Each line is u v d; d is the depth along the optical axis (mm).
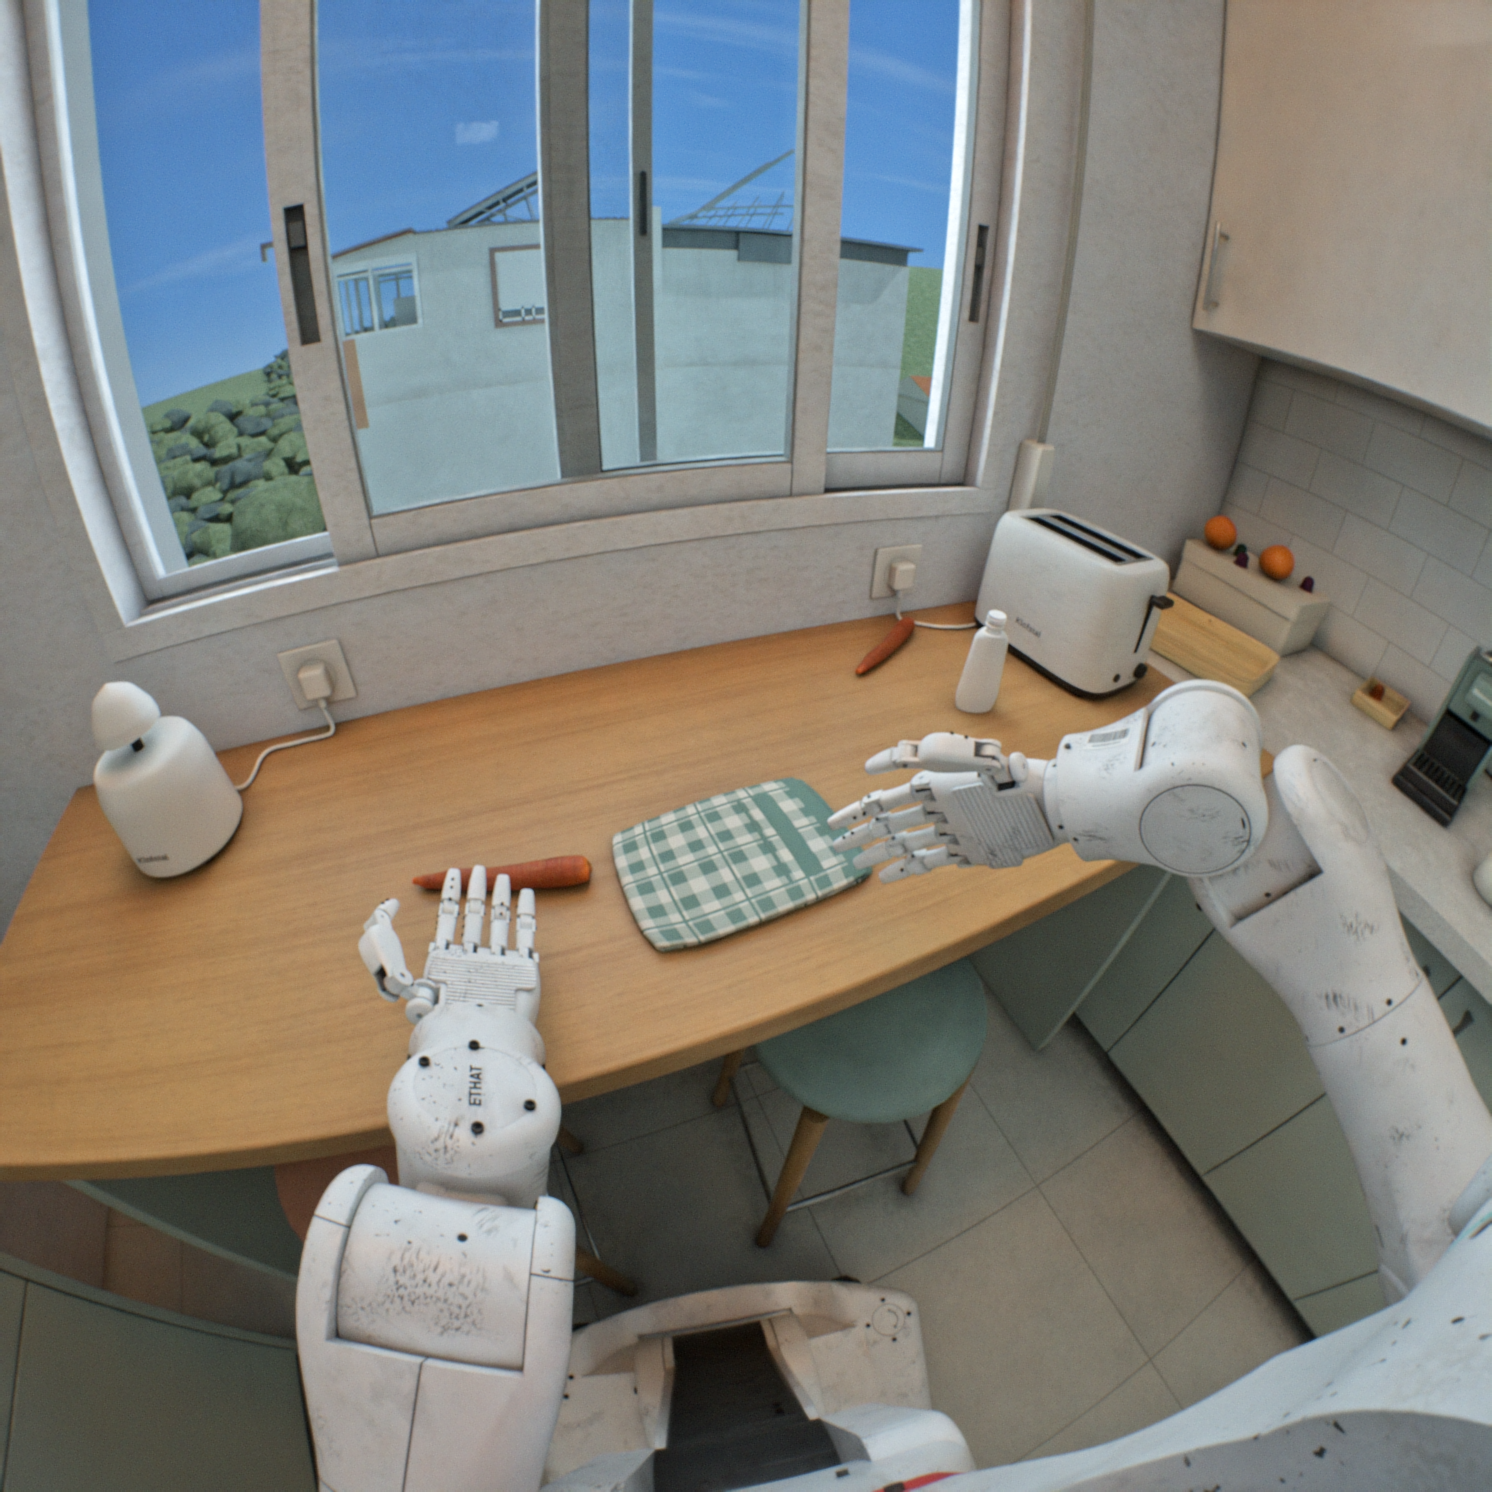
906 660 886
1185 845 281
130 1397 300
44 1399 207
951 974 768
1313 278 631
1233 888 289
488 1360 146
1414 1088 178
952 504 925
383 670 740
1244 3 464
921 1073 661
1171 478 1090
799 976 489
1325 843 236
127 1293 657
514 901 540
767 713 776
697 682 829
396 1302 146
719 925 516
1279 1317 691
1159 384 939
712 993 475
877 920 533
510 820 621
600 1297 888
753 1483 209
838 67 514
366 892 535
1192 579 1152
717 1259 959
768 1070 682
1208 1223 901
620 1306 877
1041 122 597
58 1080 321
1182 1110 972
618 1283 812
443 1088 230
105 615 536
